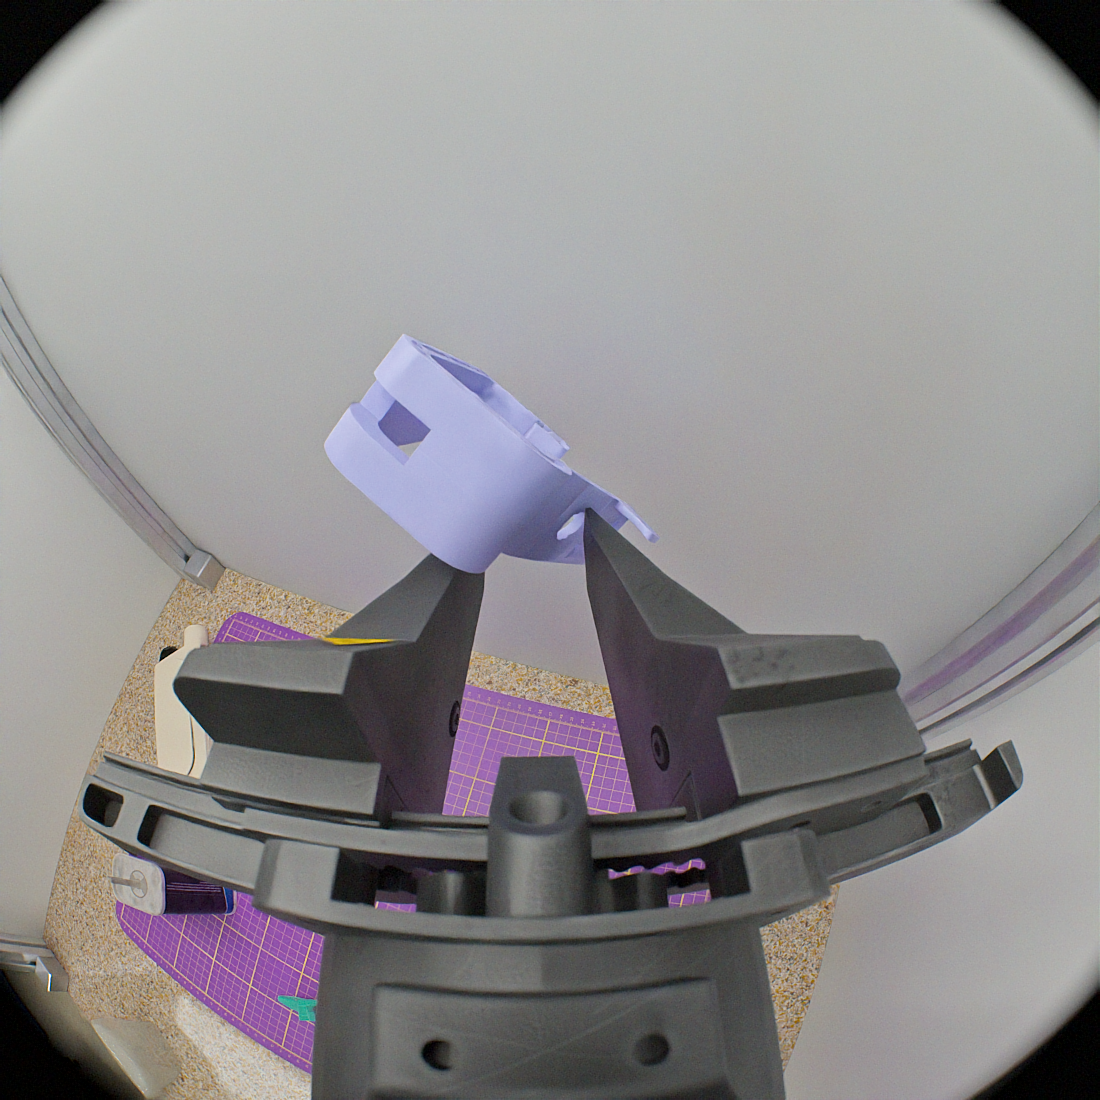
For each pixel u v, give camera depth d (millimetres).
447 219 129
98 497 387
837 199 89
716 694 54
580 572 282
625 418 180
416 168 114
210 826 55
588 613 323
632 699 90
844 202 89
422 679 77
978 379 109
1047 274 69
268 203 130
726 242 112
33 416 277
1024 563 156
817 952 265
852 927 247
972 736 210
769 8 52
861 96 62
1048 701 149
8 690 266
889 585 205
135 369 238
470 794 379
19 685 283
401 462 82
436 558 99
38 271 165
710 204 104
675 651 67
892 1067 106
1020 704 173
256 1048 210
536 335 160
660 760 74
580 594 304
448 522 84
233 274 161
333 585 441
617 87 83
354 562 375
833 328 121
